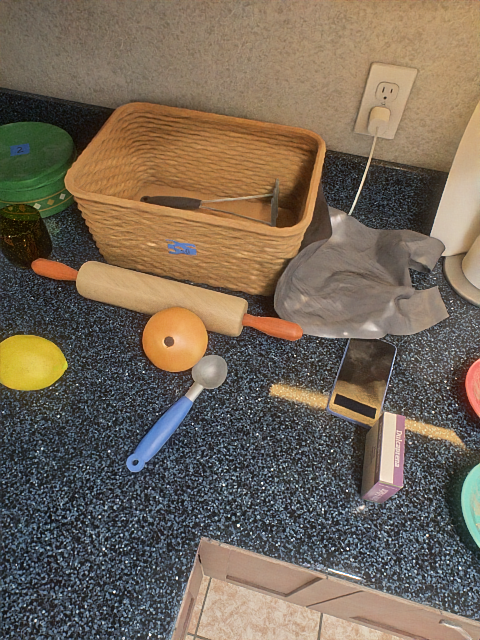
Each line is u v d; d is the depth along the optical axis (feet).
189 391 1.934
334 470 1.820
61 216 2.648
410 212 2.733
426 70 2.150
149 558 1.604
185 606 3.167
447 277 2.452
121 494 1.730
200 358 1.978
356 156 2.576
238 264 2.170
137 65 2.516
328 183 2.724
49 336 2.145
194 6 2.198
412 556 1.644
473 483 1.707
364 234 2.635
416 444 1.901
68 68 2.644
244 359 2.115
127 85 2.630
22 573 1.560
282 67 2.316
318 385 2.049
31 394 1.962
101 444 1.843
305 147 2.416
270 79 2.381
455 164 2.216
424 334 2.247
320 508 1.730
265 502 1.735
